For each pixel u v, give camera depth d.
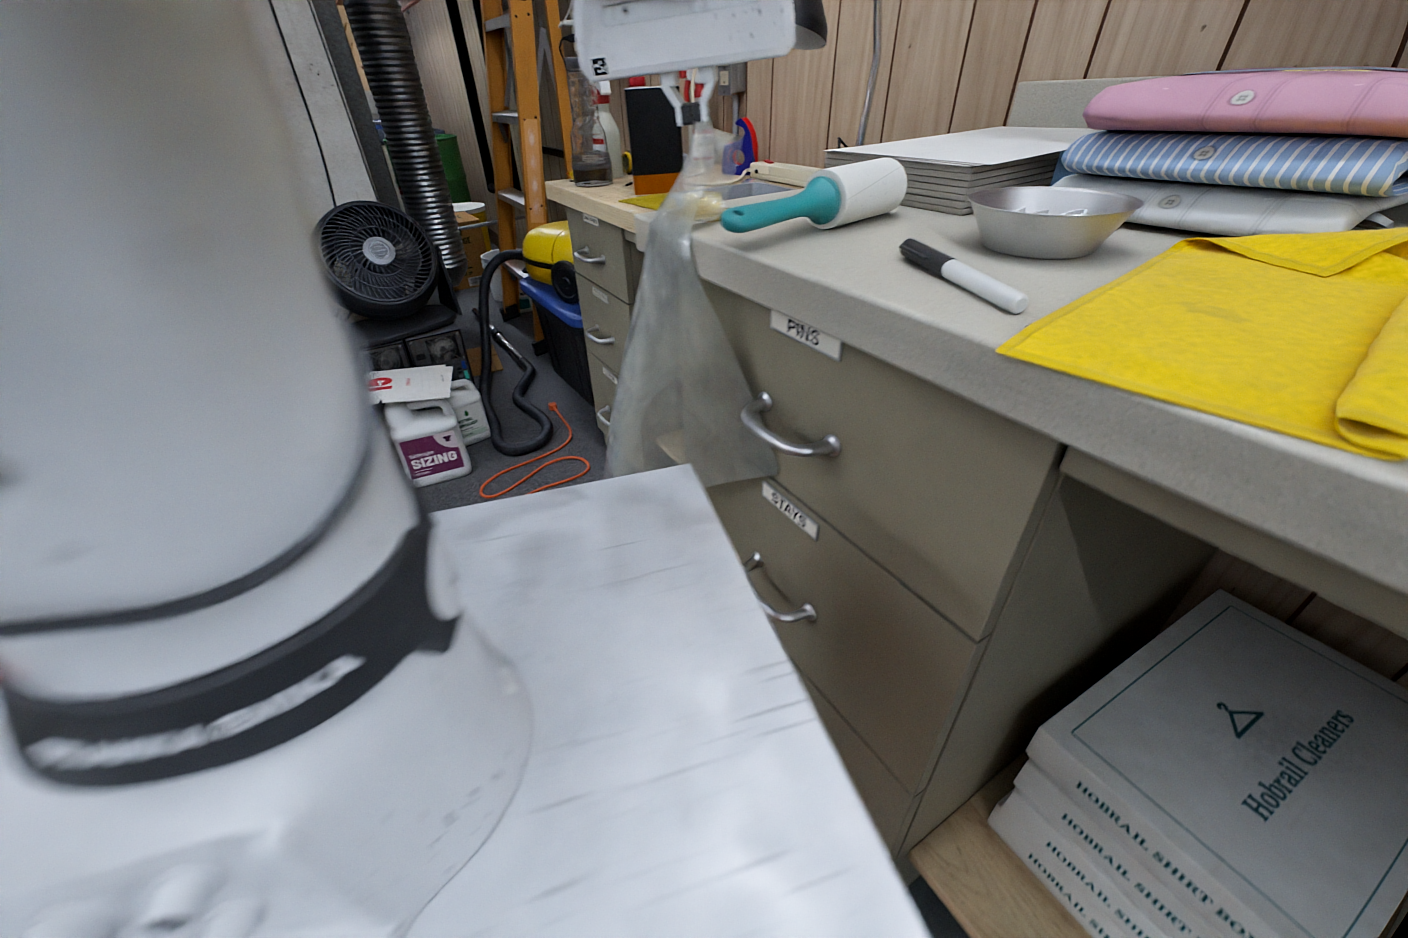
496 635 0.328
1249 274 0.367
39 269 0.092
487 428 1.905
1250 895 0.470
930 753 0.527
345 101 1.660
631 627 0.329
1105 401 0.265
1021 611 0.445
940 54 0.948
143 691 0.146
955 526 0.414
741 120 1.303
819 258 0.453
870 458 0.472
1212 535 0.280
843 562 0.552
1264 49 0.643
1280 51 0.633
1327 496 0.211
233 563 0.141
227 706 0.152
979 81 0.908
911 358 0.358
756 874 0.224
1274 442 0.220
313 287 0.146
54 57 0.076
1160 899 0.529
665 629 0.327
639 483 0.445
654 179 1.162
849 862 0.226
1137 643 0.851
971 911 0.640
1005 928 0.627
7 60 0.073
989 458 0.371
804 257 0.457
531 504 0.428
